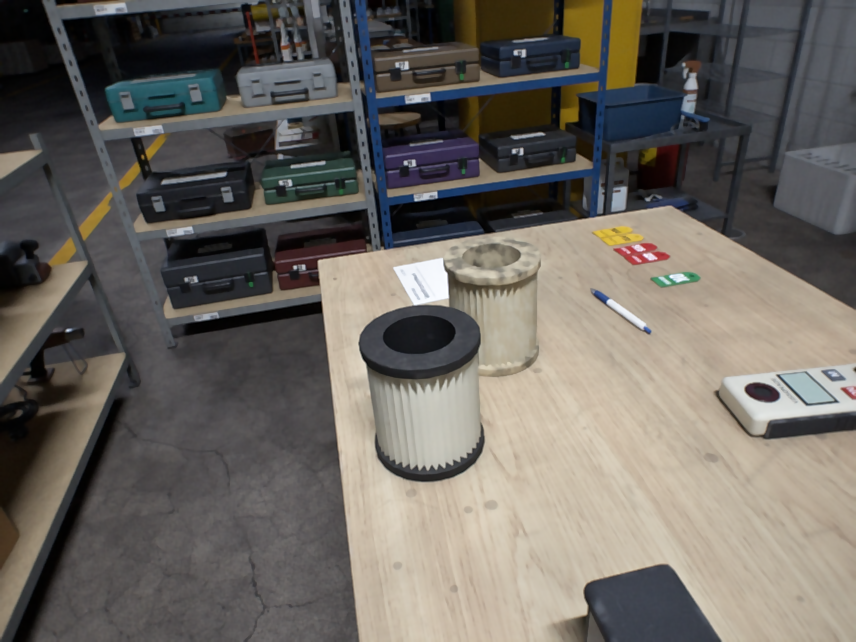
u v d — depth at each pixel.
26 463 1.791
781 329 0.776
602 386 0.701
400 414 0.563
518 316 0.704
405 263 1.047
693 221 1.110
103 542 1.694
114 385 2.138
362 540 0.535
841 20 3.372
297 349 2.517
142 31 24.695
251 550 1.630
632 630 0.338
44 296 1.878
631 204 3.098
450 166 2.556
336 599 1.479
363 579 0.500
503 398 0.696
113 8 1.963
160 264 3.445
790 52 3.759
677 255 0.990
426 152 2.505
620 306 0.840
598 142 2.550
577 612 0.460
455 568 0.502
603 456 0.602
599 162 2.596
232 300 2.635
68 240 3.925
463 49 2.336
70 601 1.534
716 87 4.490
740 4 4.107
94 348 2.659
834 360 0.710
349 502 0.575
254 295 2.648
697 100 4.734
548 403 0.682
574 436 0.631
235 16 26.925
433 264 1.032
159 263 3.459
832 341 0.744
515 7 2.924
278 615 1.454
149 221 2.404
